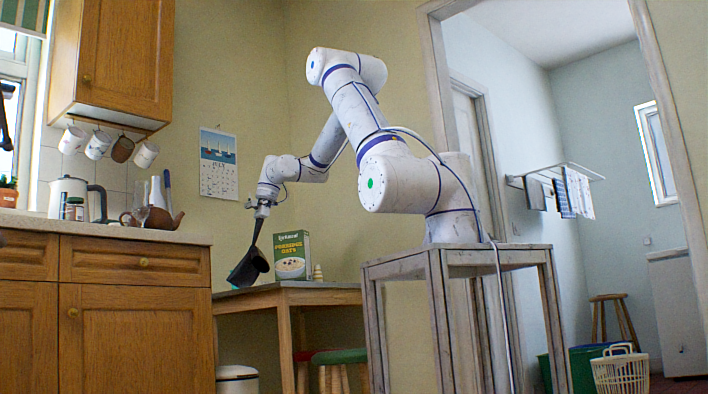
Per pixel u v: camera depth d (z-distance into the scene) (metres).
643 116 4.332
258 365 2.768
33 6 2.300
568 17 3.975
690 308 3.329
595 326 3.997
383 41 2.912
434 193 1.553
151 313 1.820
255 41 3.286
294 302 2.266
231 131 3.000
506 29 4.108
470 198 1.479
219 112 2.969
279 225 3.093
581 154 4.562
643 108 4.344
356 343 2.767
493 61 4.027
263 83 3.255
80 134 2.171
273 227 3.058
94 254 1.725
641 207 4.169
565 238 4.253
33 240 1.585
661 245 4.027
